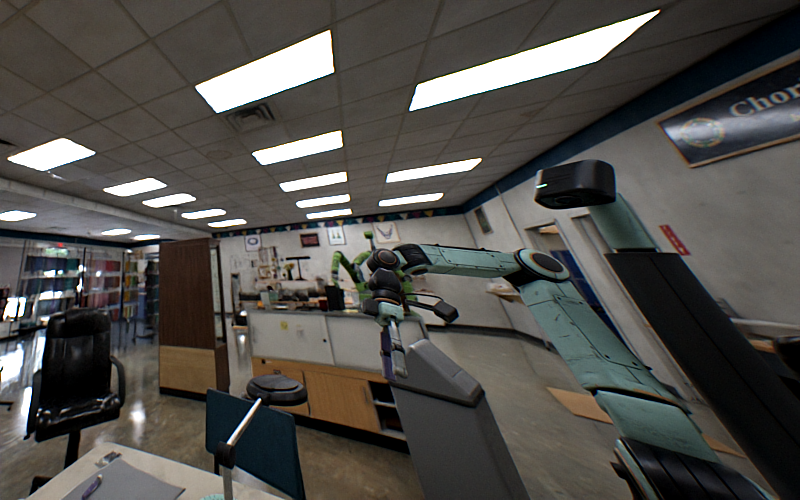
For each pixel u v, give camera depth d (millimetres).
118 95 2817
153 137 3656
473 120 3644
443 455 1765
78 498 840
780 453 455
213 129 3514
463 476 1710
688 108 3059
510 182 5698
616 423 489
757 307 3093
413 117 3481
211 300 3483
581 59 2771
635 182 3630
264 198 6734
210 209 7605
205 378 3295
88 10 1957
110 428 2808
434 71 2726
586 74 2966
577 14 2297
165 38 2187
